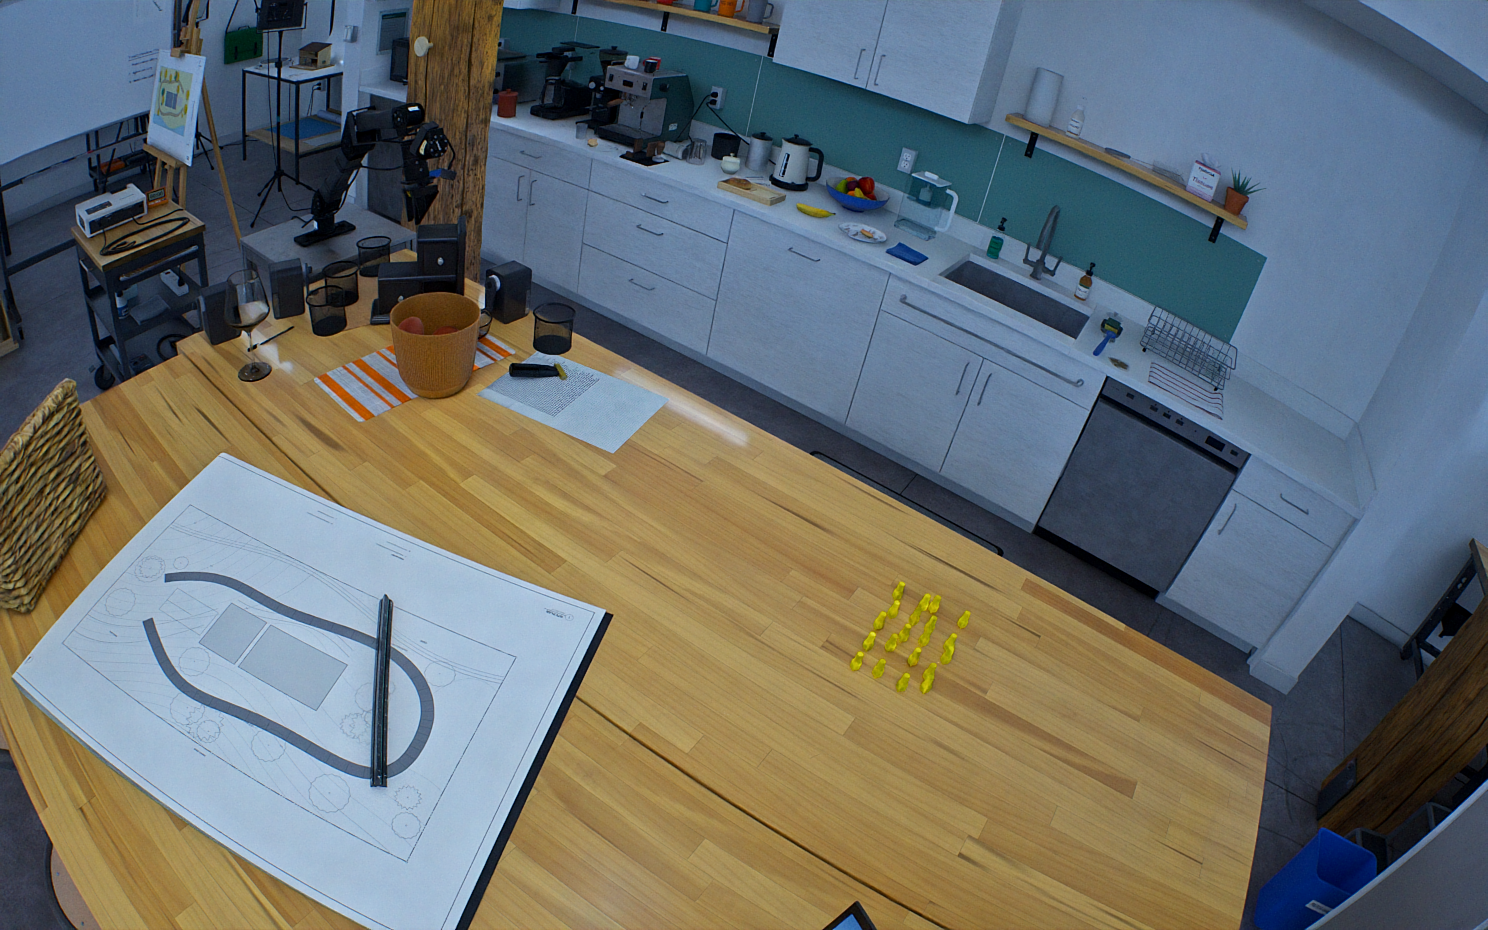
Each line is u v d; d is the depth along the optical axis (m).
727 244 3.324
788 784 1.046
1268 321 2.781
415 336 1.440
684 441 1.617
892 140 3.350
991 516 3.286
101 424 1.272
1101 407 2.761
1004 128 3.058
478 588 1.193
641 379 1.767
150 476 1.205
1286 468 2.411
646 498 1.458
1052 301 3.168
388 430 1.460
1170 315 3.008
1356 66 2.090
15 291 3.212
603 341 3.789
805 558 1.415
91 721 0.777
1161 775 1.145
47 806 0.680
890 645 1.268
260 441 1.354
